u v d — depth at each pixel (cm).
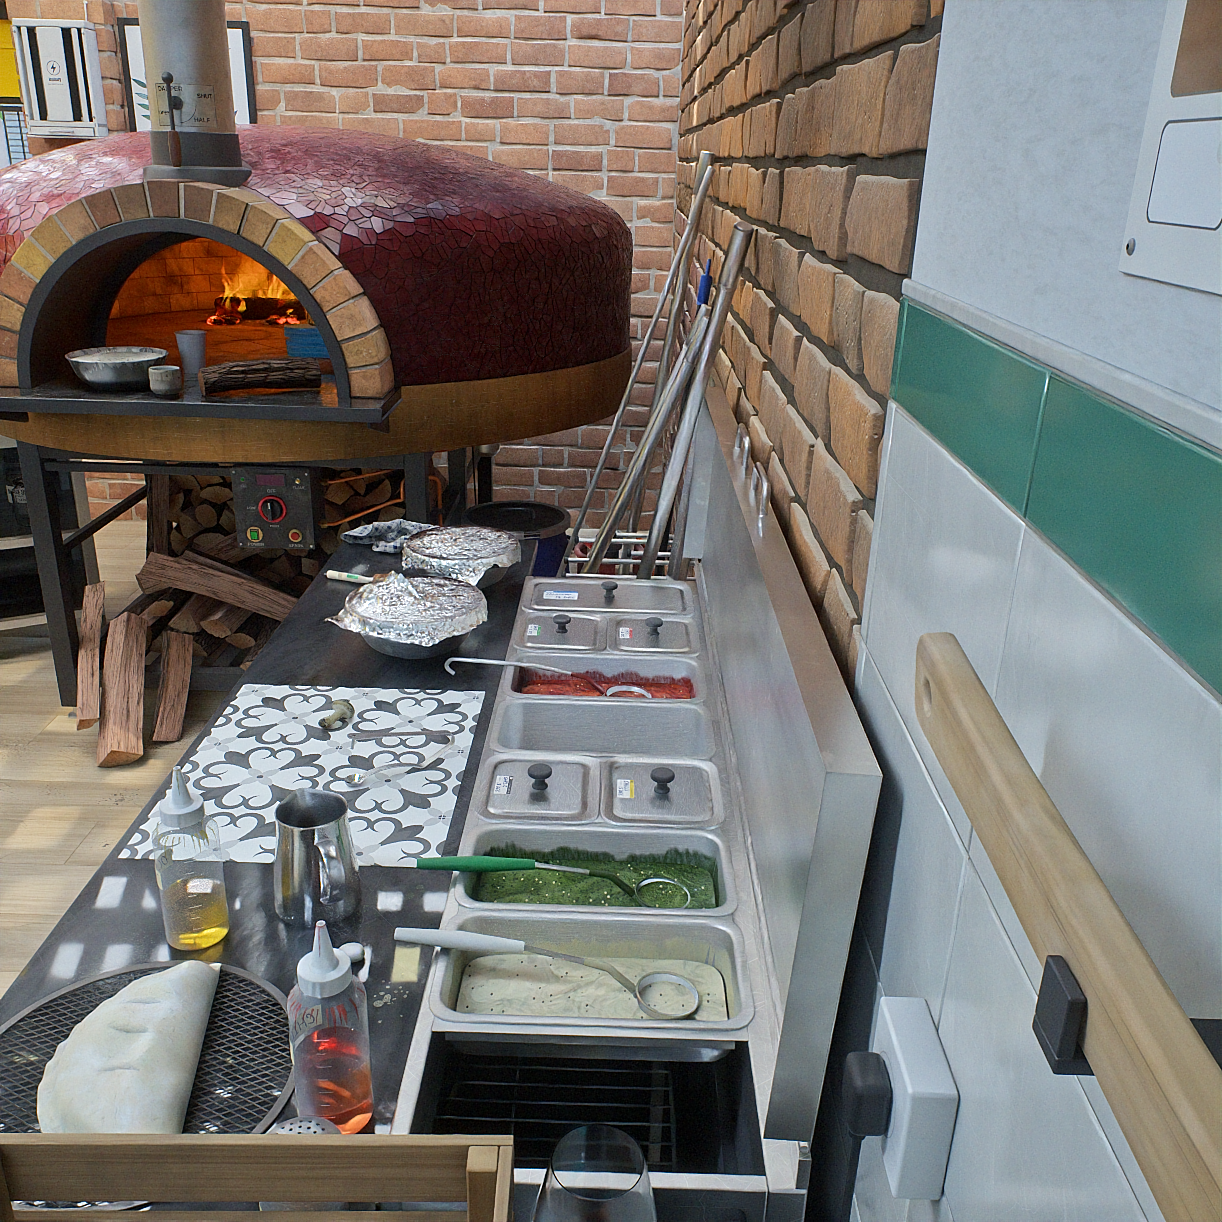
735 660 161.4
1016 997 57.3
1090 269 52.5
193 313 436.8
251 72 478.0
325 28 474.0
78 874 281.1
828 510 114.5
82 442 309.0
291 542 332.3
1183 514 41.9
